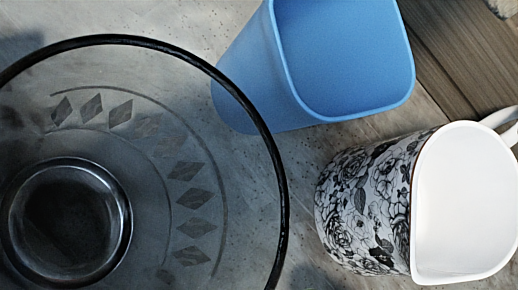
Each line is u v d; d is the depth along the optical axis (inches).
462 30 12.59
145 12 12.20
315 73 12.18
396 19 9.91
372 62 10.64
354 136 13.81
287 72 8.78
